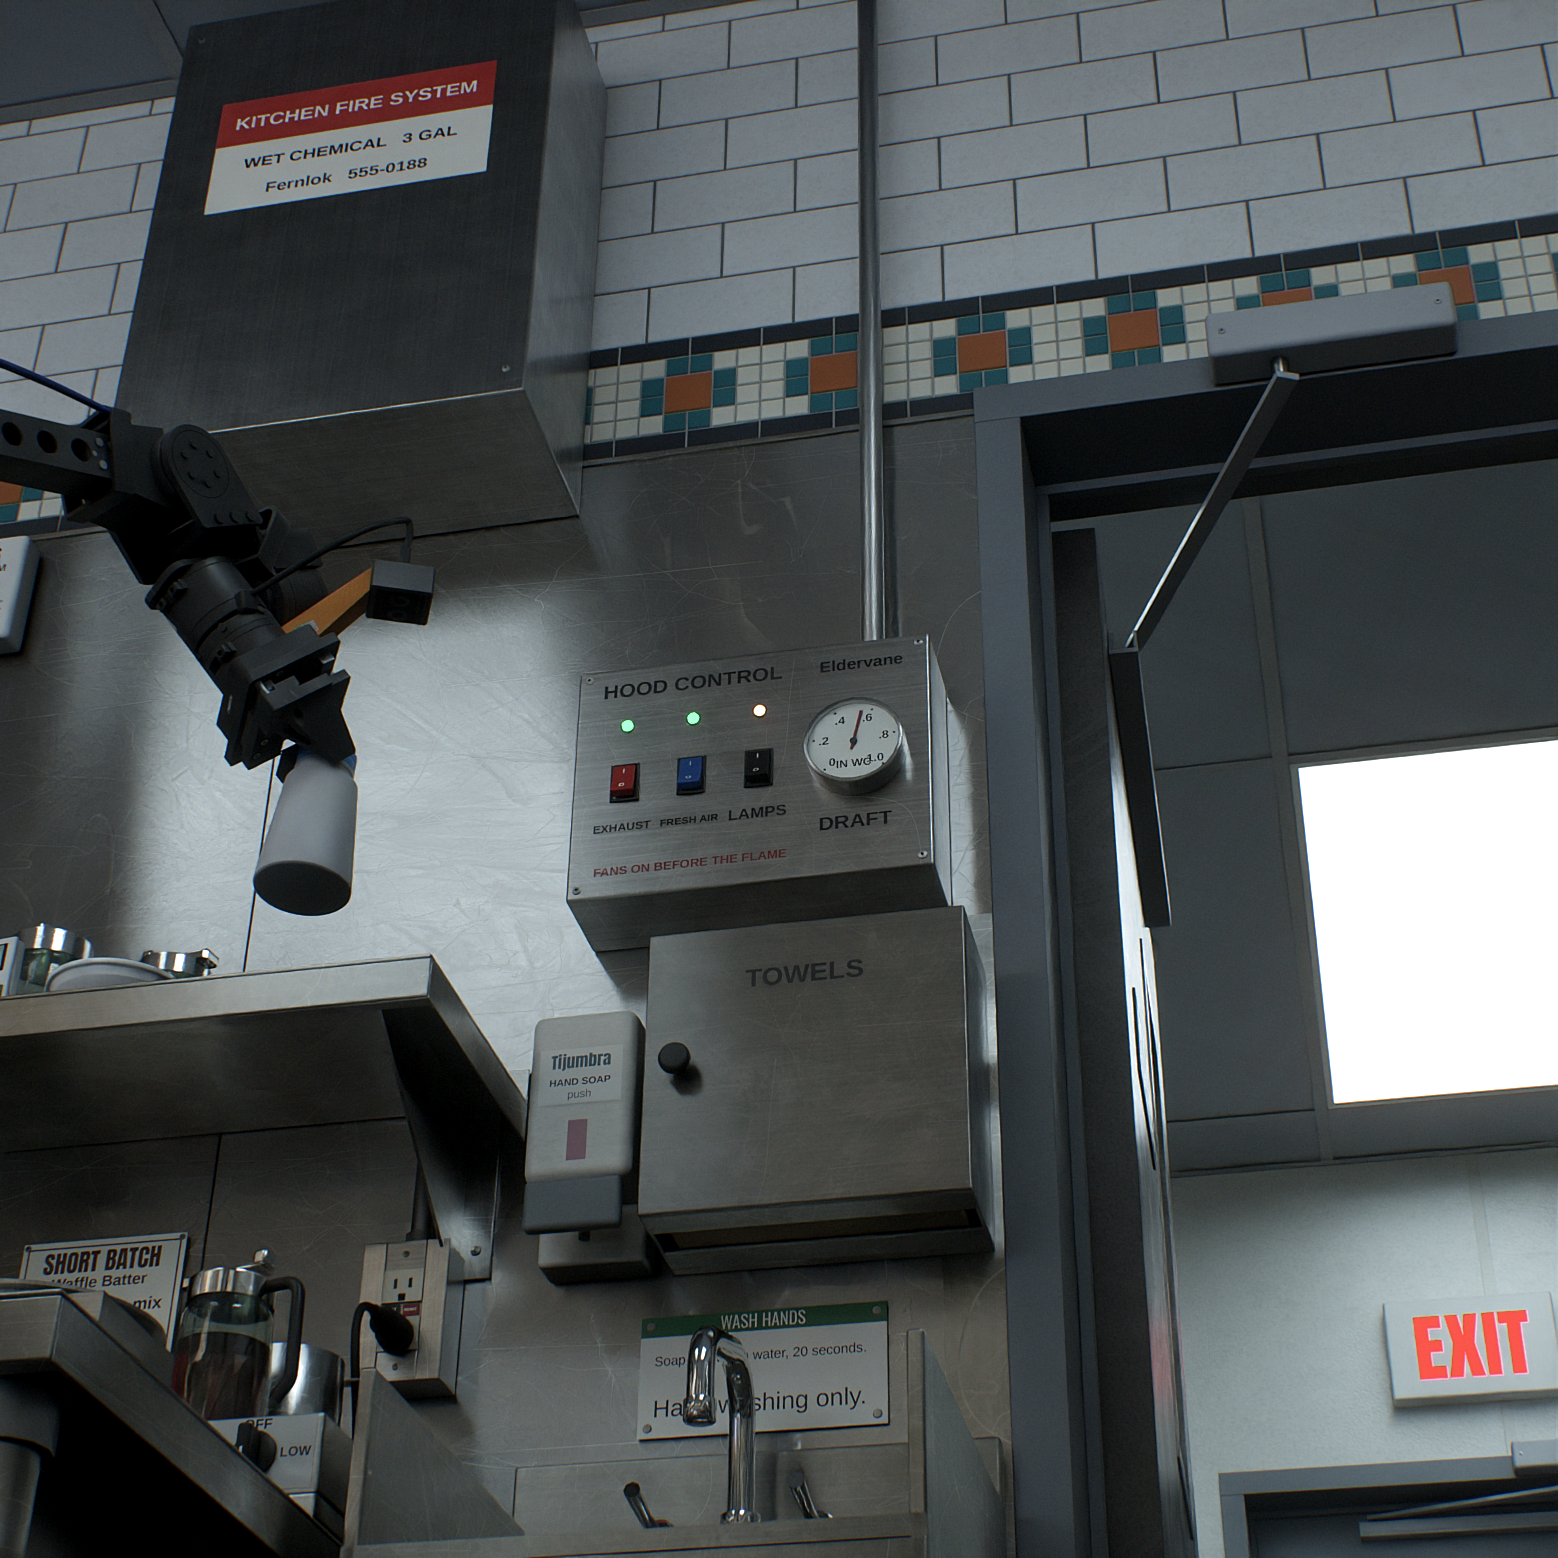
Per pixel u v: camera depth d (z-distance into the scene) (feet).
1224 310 8.641
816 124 9.529
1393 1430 16.973
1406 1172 17.901
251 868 8.241
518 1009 7.751
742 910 7.586
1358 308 8.300
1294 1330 17.469
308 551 6.022
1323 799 14.404
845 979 7.108
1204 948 15.719
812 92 9.626
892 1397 6.863
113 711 8.714
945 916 7.149
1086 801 8.403
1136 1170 7.684
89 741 8.666
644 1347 7.071
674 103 9.750
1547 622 13.081
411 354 8.432
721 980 7.189
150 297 8.841
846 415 8.741
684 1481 6.752
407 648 8.594
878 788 7.542
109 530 5.865
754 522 8.574
